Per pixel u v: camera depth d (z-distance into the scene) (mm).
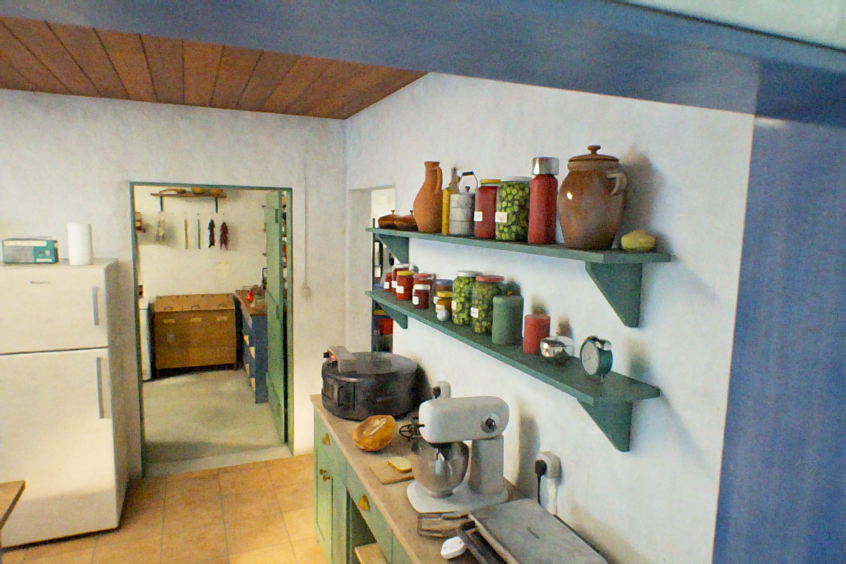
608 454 1567
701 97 616
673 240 1335
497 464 1887
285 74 2724
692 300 1290
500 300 1794
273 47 463
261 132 3785
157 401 5270
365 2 359
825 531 647
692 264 1287
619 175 1337
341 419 2625
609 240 1406
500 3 363
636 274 1420
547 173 1587
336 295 4137
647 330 1420
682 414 1327
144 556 2931
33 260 2994
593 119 1583
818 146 641
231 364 6579
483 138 2173
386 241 2873
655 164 1379
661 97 620
